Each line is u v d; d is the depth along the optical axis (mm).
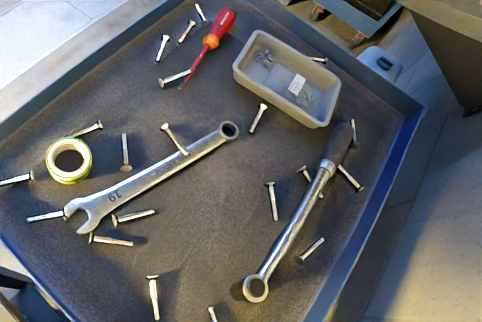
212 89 482
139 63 503
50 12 1791
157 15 536
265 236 380
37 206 400
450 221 383
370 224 353
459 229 364
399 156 401
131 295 351
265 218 391
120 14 1788
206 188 410
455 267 333
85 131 437
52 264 368
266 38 502
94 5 1818
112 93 476
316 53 524
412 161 559
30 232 385
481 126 464
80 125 452
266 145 439
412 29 1203
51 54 1649
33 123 453
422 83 762
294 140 442
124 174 420
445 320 301
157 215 395
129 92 477
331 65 512
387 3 1638
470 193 389
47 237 382
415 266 378
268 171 420
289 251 370
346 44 1739
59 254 373
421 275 361
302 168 407
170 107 466
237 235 382
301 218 351
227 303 344
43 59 1634
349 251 354
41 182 414
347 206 394
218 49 519
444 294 321
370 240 508
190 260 369
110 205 394
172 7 557
